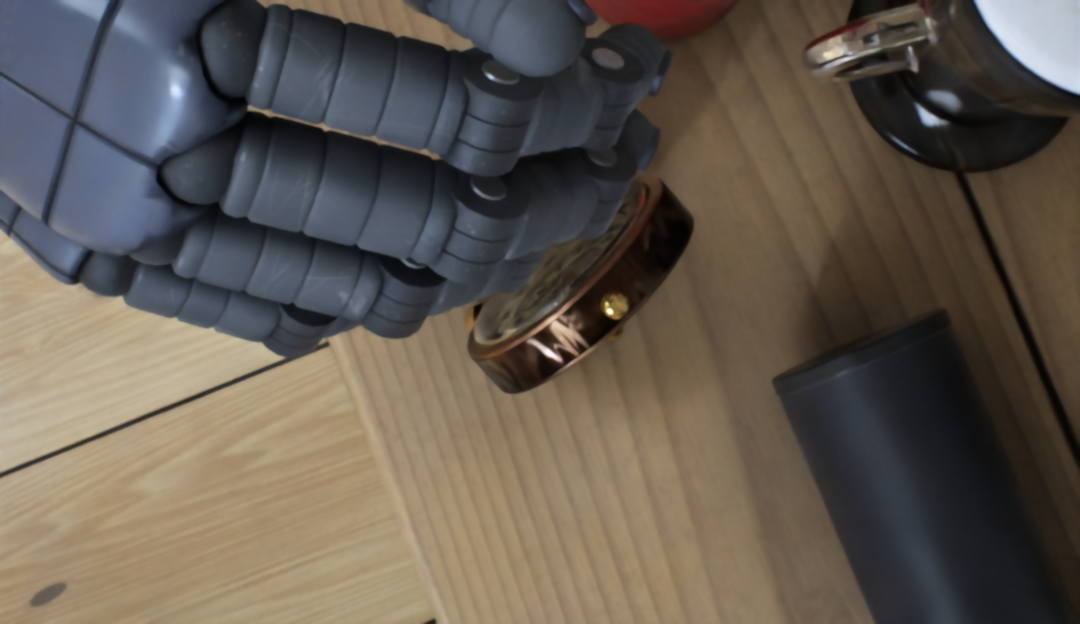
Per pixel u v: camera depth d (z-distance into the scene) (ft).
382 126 1.150
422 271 1.244
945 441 1.795
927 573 1.791
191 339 4.517
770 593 1.944
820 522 1.950
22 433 4.499
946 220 1.975
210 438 4.499
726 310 1.966
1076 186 1.978
